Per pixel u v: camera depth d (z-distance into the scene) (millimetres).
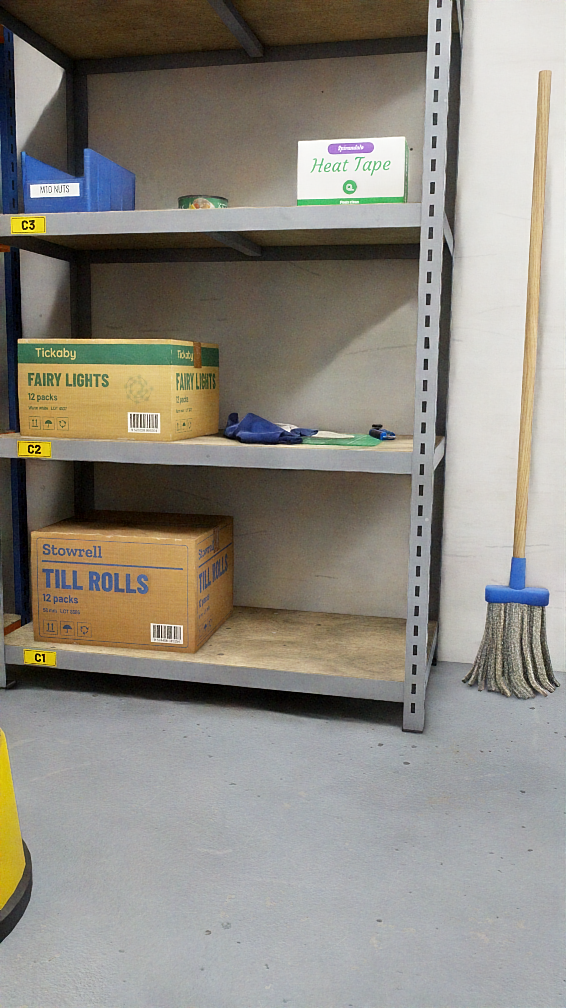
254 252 2026
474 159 1952
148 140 2115
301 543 2167
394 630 2022
